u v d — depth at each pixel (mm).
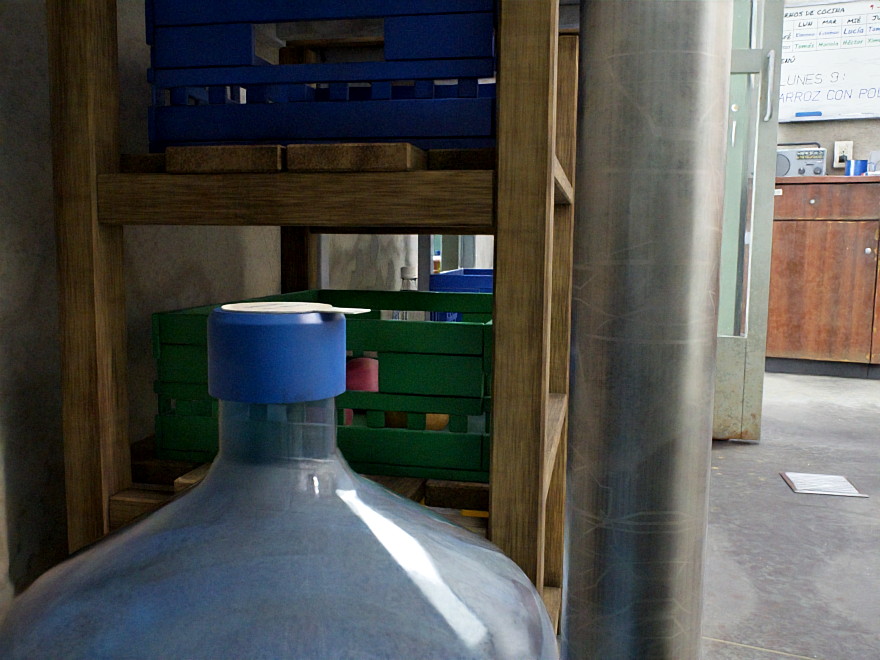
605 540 151
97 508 648
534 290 555
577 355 155
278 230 1219
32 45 682
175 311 701
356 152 571
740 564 1302
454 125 606
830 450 2048
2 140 652
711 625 1090
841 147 3416
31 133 685
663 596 150
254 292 1142
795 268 3219
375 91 616
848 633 1070
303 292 1002
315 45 1190
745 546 1382
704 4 138
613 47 142
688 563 152
